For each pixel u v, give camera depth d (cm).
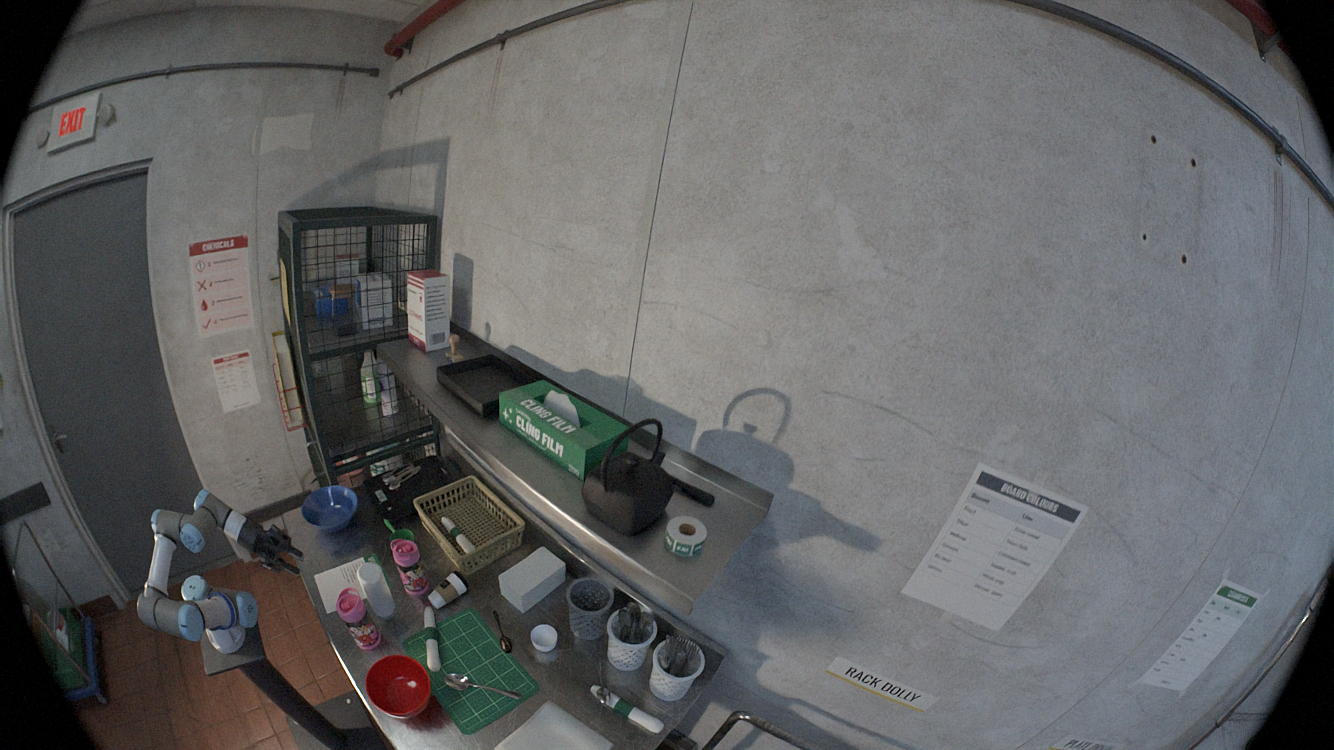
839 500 62.4
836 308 57.1
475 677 69.7
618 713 70.1
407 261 139.4
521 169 89.8
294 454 154.0
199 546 40.5
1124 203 29.1
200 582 44.5
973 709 50.3
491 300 106.8
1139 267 29.6
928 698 56.1
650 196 70.7
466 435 76.5
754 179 59.7
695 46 58.9
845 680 66.9
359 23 107.9
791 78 52.0
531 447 76.4
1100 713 31.2
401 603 81.3
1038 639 42.9
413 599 83.9
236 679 73.3
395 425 130.9
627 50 66.4
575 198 81.5
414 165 125.3
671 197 68.7
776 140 56.1
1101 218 31.9
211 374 107.9
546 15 75.8
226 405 117.0
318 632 120.3
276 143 104.8
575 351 90.6
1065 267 36.8
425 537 104.7
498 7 85.1
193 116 64.9
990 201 41.2
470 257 109.7
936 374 50.4
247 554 130.7
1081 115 29.5
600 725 66.4
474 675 70.1
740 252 63.9
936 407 51.1
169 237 75.2
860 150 49.6
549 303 92.5
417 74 117.8
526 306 97.8
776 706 79.7
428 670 67.1
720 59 57.2
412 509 110.0
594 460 70.5
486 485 124.3
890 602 59.5
